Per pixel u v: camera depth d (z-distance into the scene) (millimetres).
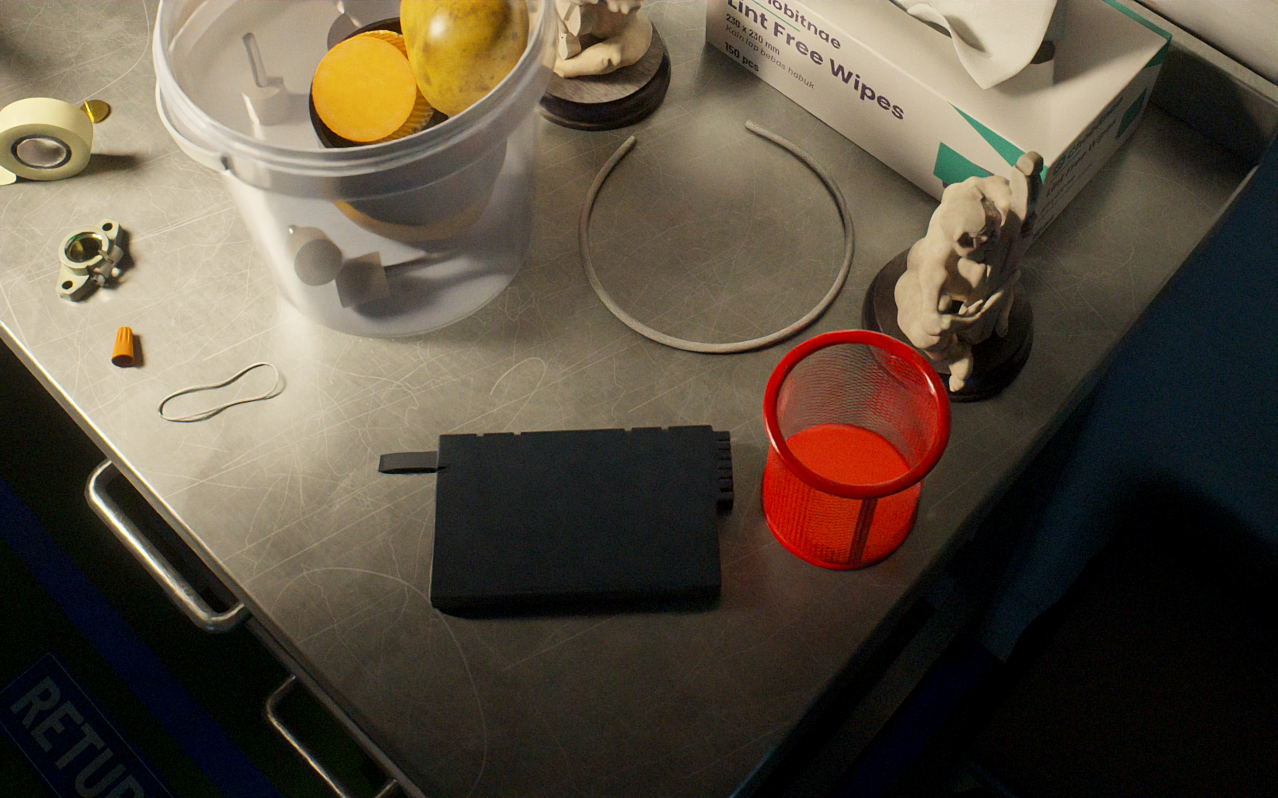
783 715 712
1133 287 891
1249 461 1201
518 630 731
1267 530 1236
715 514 760
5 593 1563
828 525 776
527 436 782
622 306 861
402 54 774
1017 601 1603
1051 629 1167
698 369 837
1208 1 962
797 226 906
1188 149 965
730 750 699
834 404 799
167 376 810
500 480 764
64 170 886
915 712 1552
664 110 959
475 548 739
